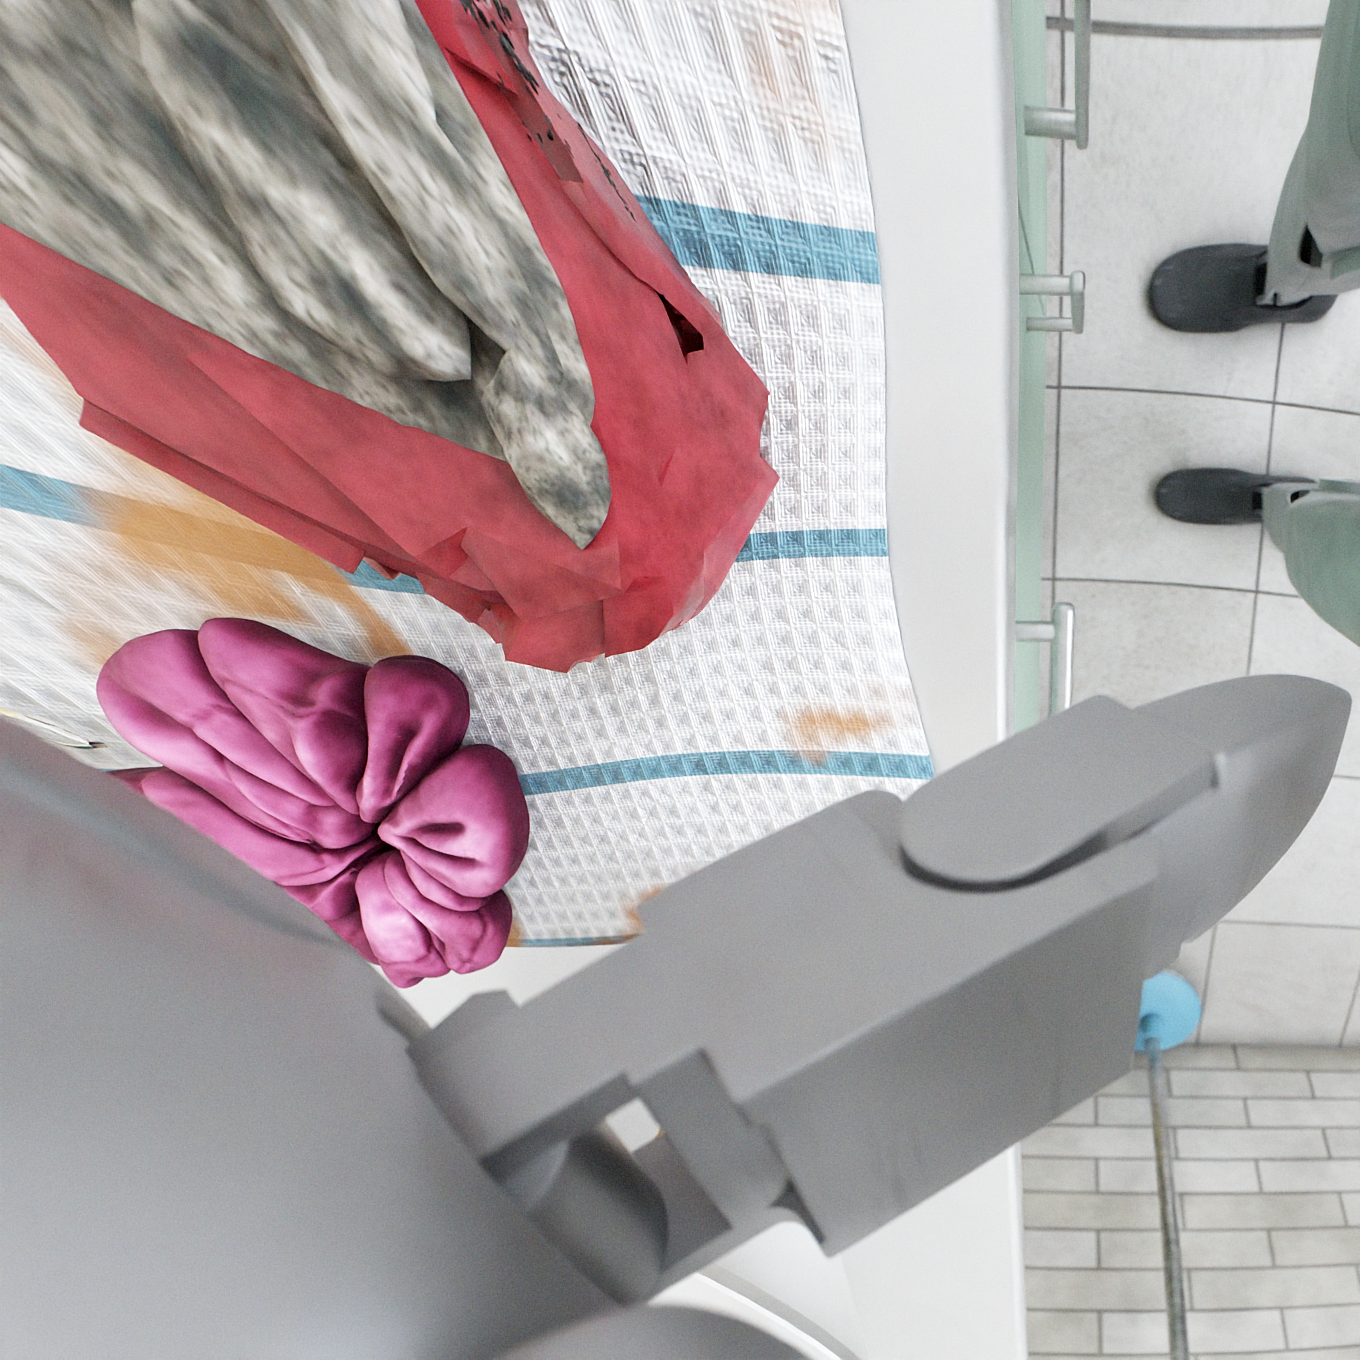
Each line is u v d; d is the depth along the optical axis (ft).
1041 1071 0.231
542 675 0.611
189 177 0.321
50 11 0.307
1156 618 3.183
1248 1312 3.376
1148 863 0.203
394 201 0.296
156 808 0.179
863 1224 0.225
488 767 0.607
